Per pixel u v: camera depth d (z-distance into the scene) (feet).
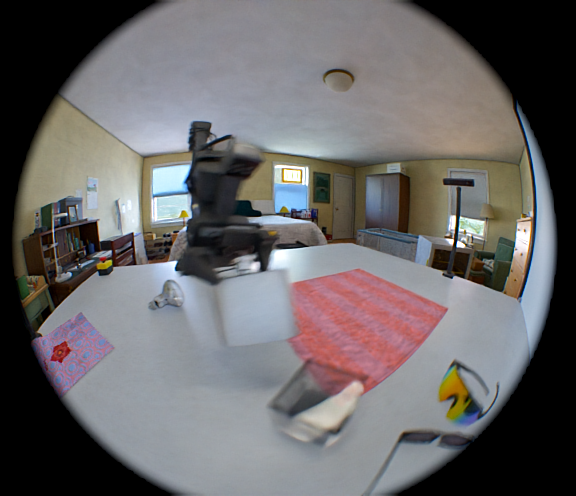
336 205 17.295
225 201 0.739
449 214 8.469
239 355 0.873
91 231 3.264
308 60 2.996
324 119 7.139
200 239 0.693
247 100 5.391
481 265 4.413
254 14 1.140
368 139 8.881
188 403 0.478
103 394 0.247
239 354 0.881
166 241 11.033
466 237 6.961
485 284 4.289
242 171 0.665
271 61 3.083
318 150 12.607
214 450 0.268
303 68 3.415
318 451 0.299
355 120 6.726
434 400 0.352
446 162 7.805
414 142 7.353
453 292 1.307
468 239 6.791
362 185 16.750
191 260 0.603
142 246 9.280
